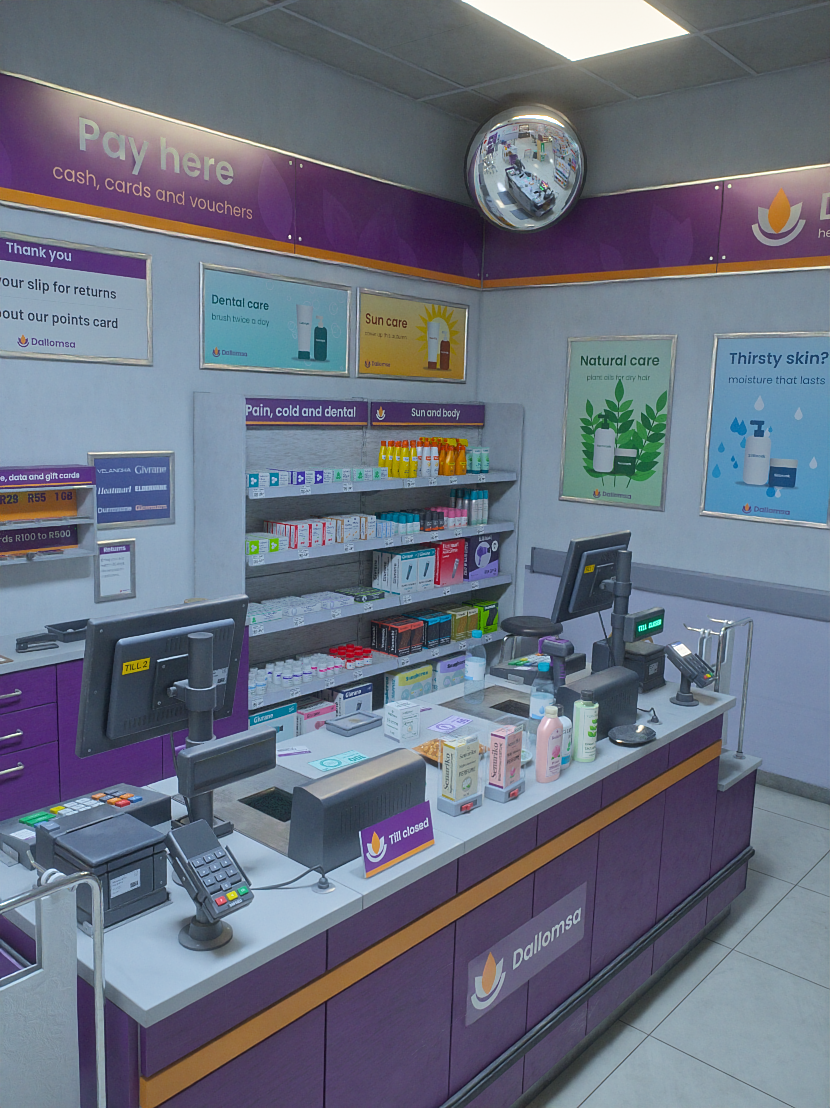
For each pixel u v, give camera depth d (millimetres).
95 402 3691
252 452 4185
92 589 3787
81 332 3604
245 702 3909
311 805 1800
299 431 4377
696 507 4687
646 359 4776
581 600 2890
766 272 4327
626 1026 2775
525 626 4896
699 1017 2827
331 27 3901
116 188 3620
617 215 4786
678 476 4732
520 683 3060
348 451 4635
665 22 3724
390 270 4804
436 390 5228
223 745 1655
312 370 4505
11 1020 1369
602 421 4975
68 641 3382
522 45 4029
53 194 3438
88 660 1640
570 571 2820
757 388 4424
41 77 3370
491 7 3637
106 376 3712
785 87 4212
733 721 4672
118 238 3675
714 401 4566
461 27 3857
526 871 2210
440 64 4288
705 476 4627
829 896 3562
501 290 5316
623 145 4747
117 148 3602
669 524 4791
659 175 4639
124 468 3820
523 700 2893
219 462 3903
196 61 3832
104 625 1634
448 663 5061
